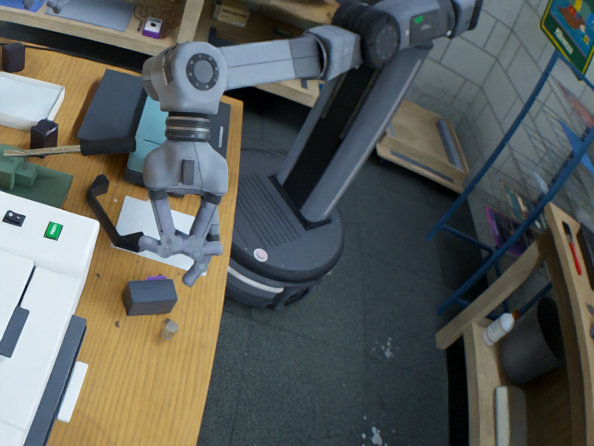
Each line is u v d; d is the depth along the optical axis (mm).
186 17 1946
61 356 622
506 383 1220
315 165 1462
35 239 605
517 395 1122
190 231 628
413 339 1596
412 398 1454
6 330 536
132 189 857
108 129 901
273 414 1459
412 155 2021
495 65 1828
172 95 597
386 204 2008
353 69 1194
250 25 2302
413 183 2106
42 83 984
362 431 1402
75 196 845
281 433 1420
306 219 1569
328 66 679
